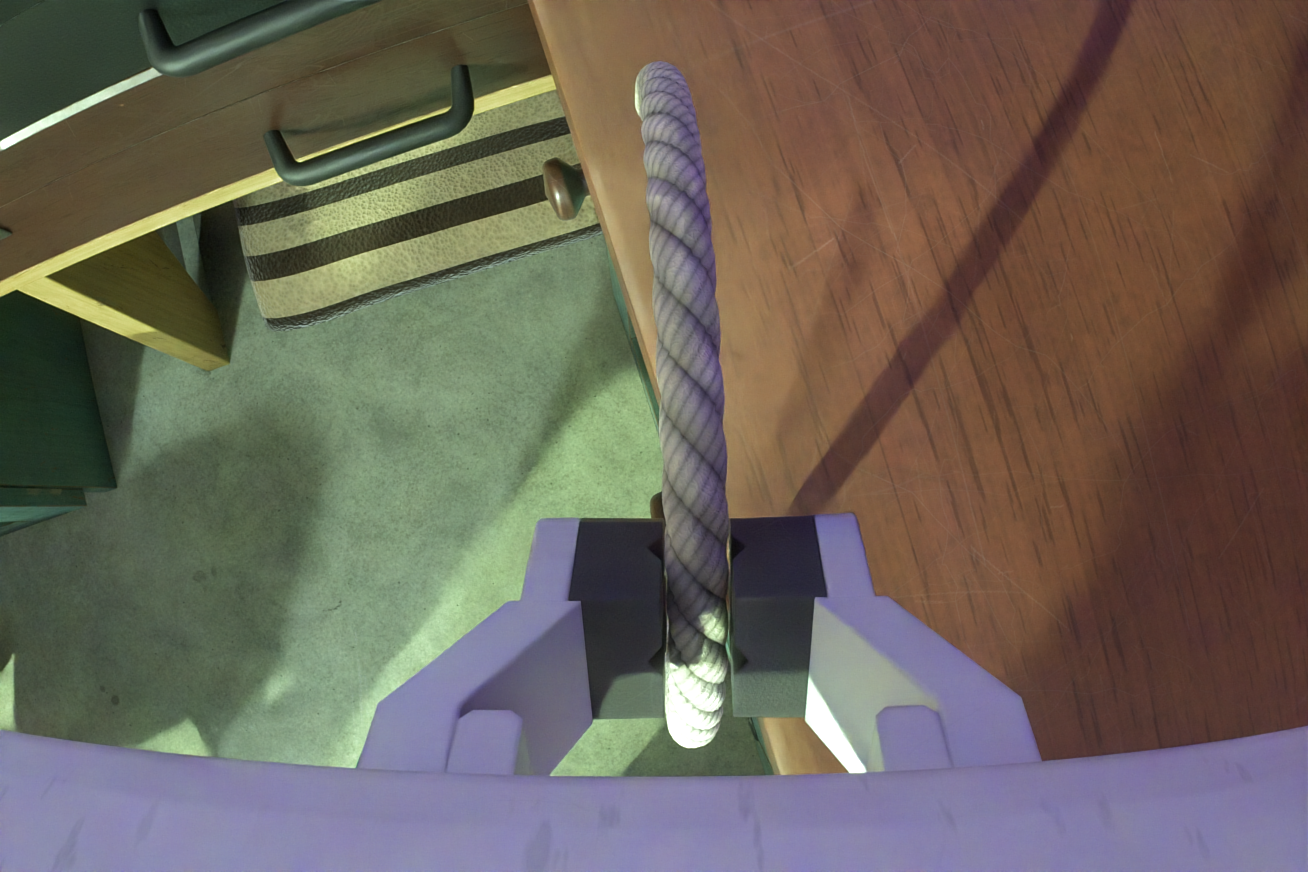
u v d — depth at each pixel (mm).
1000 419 208
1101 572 205
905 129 212
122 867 65
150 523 1012
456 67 530
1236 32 213
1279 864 58
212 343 984
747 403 209
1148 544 206
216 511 1012
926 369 209
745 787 72
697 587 112
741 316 210
